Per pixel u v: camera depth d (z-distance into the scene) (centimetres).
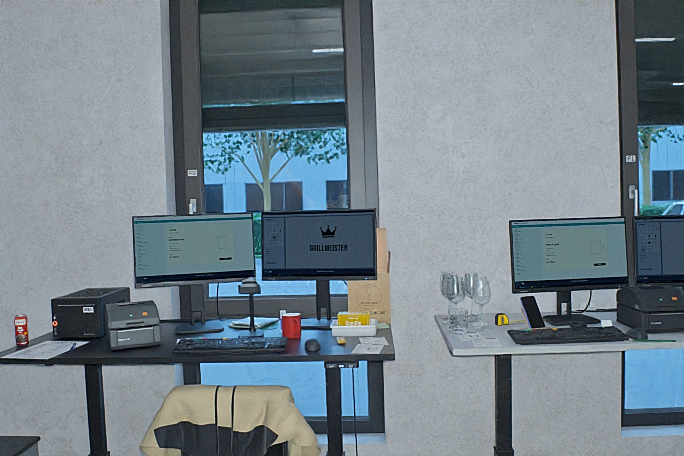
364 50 312.8
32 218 311.8
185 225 277.0
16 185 311.5
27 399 316.0
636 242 270.6
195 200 317.8
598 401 300.5
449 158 299.5
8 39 308.6
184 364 324.5
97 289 294.3
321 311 317.7
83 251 311.0
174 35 317.6
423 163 300.2
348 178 315.8
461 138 298.8
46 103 308.9
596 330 237.6
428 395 304.8
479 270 300.9
